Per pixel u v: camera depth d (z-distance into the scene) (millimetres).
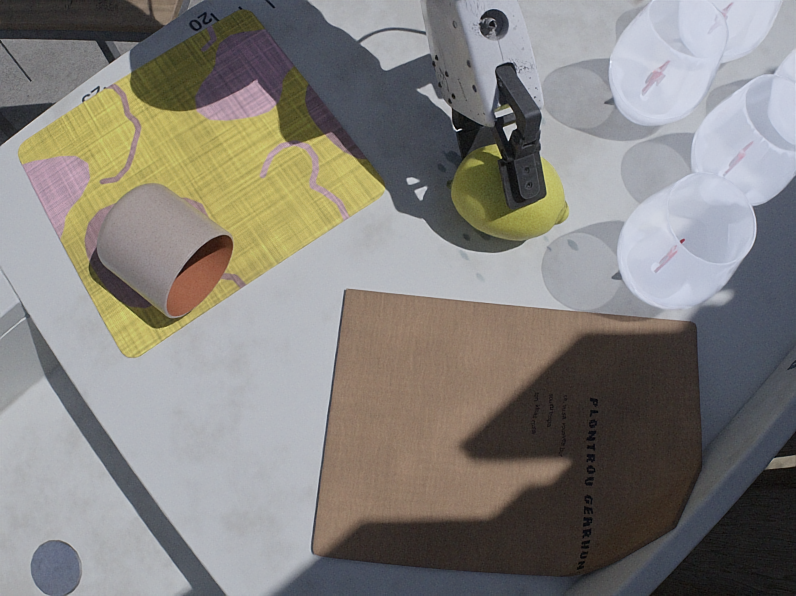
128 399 540
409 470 524
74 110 614
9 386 658
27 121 1645
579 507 515
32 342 629
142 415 536
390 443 530
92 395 540
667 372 548
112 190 590
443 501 517
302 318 562
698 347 559
